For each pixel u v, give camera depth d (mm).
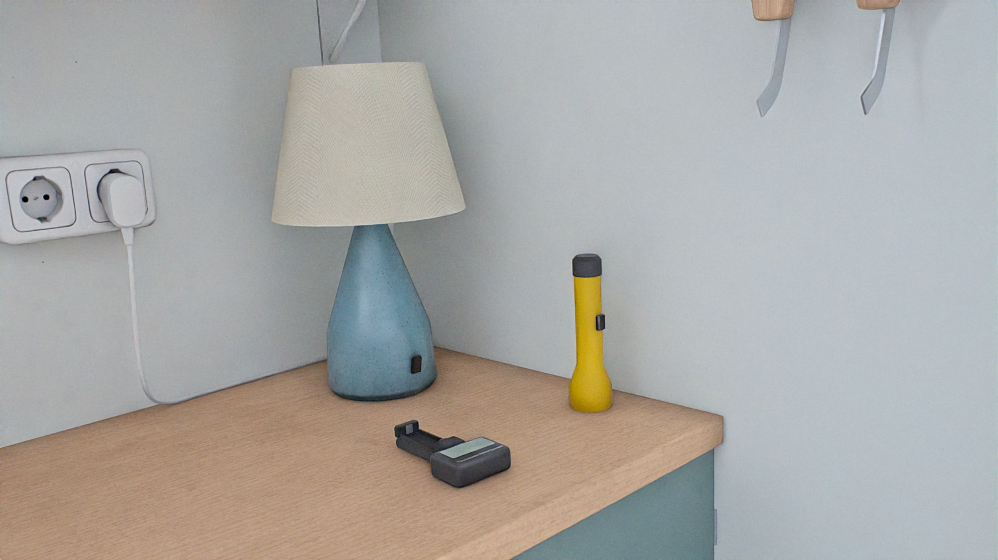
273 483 771
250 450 849
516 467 779
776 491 856
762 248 821
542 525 704
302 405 970
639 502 812
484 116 1047
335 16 1102
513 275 1059
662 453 811
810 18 752
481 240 1088
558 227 995
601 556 780
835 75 746
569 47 940
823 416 807
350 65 886
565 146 967
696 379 899
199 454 845
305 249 1114
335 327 976
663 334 918
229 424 923
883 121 725
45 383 916
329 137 888
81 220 884
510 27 994
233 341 1059
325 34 1095
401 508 711
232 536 679
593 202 953
